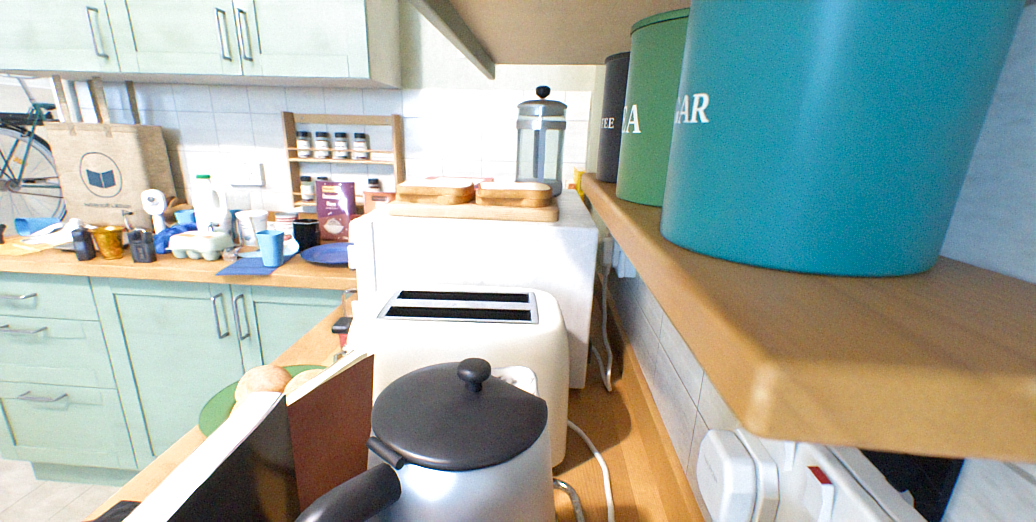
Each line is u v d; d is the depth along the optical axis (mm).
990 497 162
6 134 2650
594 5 532
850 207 140
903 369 91
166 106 1768
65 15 1404
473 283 663
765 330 106
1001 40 131
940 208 143
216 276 1271
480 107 1651
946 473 172
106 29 1395
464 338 478
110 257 1347
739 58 148
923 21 124
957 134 135
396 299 560
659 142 272
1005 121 163
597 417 651
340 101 1695
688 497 435
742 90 148
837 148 137
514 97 1629
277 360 790
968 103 133
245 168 1776
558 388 502
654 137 273
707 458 273
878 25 126
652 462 546
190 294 1340
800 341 100
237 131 1768
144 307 1378
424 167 1736
